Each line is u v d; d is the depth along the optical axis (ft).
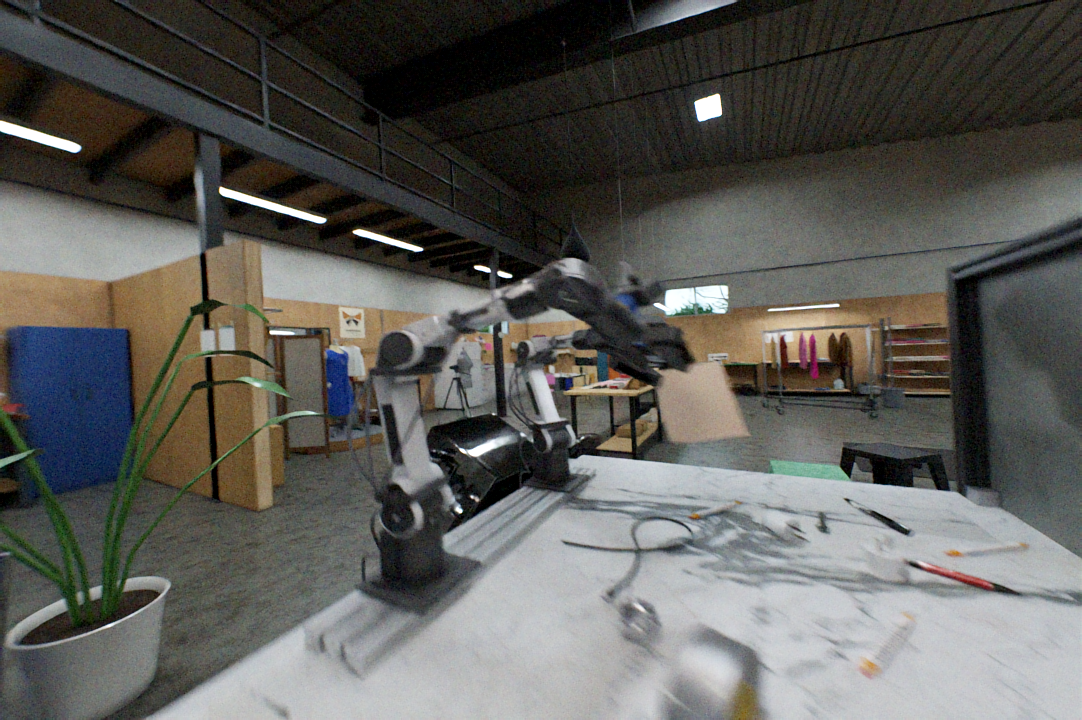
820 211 27.315
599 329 1.683
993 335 2.592
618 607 1.729
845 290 26.766
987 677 1.307
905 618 1.557
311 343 14.121
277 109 18.465
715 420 1.913
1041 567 1.917
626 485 3.286
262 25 18.048
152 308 11.778
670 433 1.977
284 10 17.548
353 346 20.247
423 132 27.090
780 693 1.274
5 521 9.208
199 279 10.327
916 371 23.992
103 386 12.000
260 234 17.551
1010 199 23.008
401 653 1.504
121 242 13.590
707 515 2.644
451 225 18.569
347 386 16.633
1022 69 18.376
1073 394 1.976
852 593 1.769
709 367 2.009
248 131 10.987
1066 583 1.787
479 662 1.446
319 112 13.027
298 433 14.040
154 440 11.946
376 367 1.770
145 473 12.334
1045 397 2.164
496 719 1.218
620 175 33.085
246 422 9.384
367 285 22.443
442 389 26.113
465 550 2.121
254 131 11.125
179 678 4.404
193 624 5.314
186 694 4.186
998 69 18.468
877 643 1.440
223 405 9.889
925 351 24.894
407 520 1.723
